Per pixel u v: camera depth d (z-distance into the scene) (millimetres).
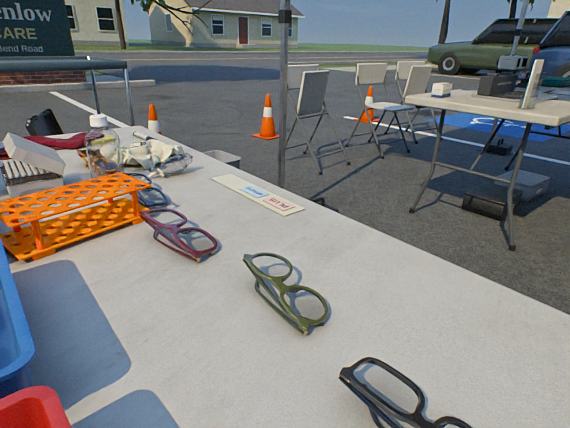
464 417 322
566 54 8209
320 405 327
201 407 322
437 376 360
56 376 347
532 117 1736
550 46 8474
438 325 424
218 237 592
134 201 617
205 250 531
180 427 306
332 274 509
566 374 367
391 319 430
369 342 397
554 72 8434
